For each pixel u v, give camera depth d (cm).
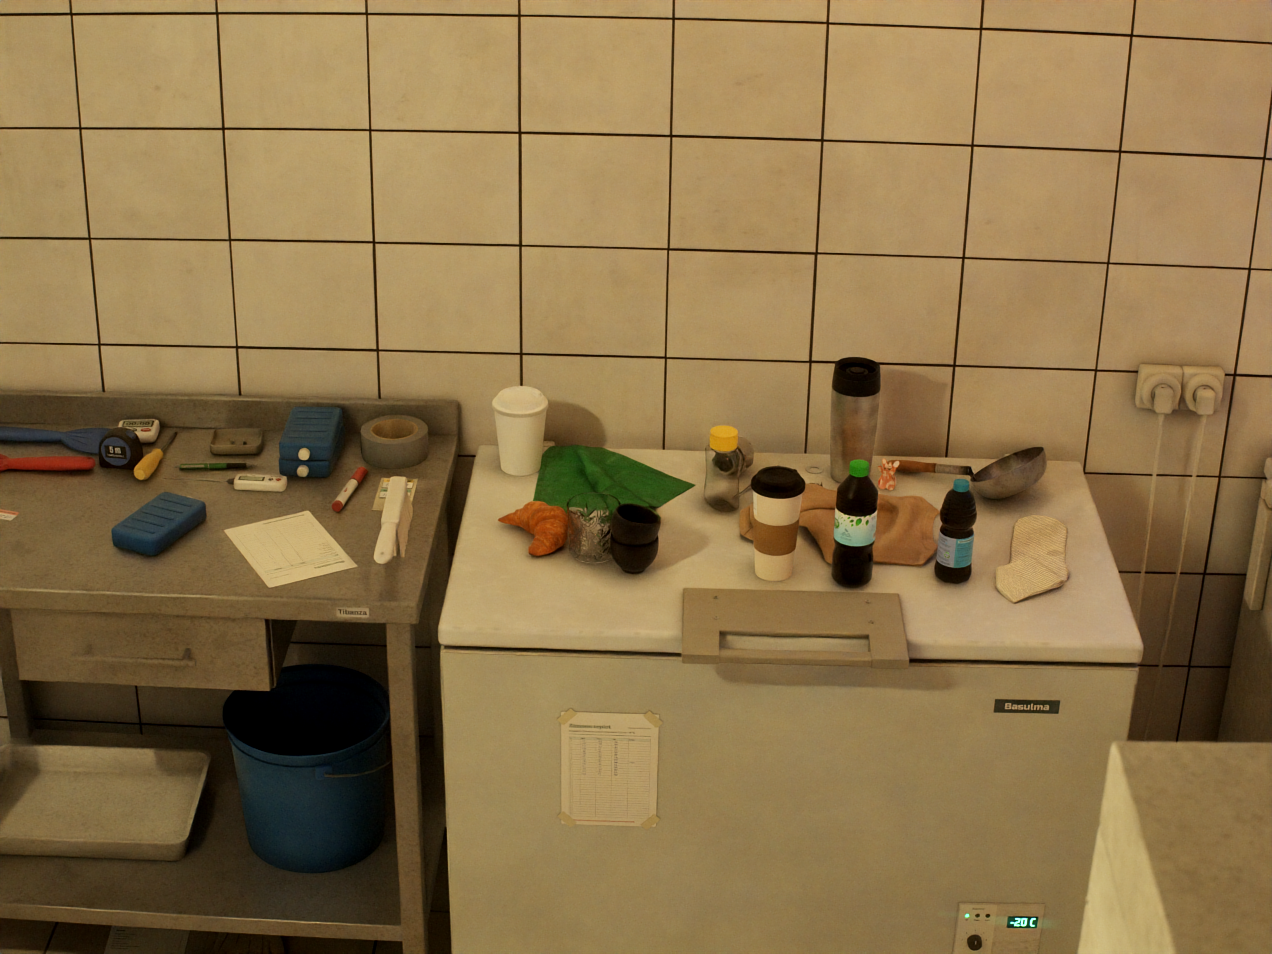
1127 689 313.0
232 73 343.9
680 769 321.9
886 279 356.3
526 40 340.0
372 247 357.0
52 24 340.9
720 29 338.1
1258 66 337.0
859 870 329.4
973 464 362.5
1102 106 341.3
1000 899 331.2
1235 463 369.3
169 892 355.4
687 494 351.0
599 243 355.2
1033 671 312.1
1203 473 370.4
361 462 359.9
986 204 349.7
